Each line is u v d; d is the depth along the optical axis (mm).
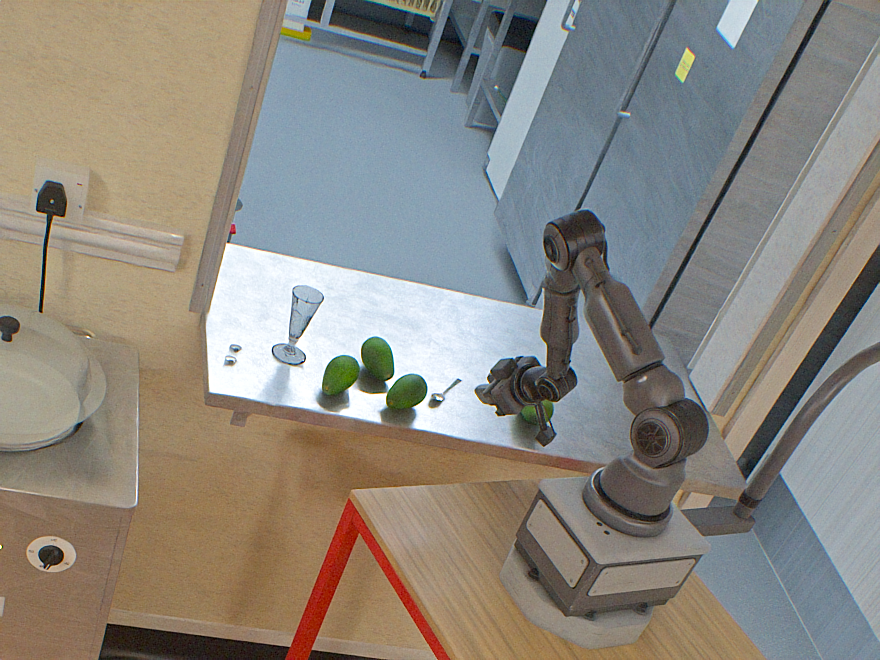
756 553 3900
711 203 3406
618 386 2464
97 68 1908
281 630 2849
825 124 3265
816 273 2281
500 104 5469
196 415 2394
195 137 1999
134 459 1957
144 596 2733
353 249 4609
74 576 1971
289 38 5989
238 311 2267
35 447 1923
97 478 1899
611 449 2285
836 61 3146
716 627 1941
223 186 2050
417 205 5040
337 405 2137
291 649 2177
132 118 1968
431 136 5605
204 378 2114
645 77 3800
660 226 3588
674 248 3499
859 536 3487
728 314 2456
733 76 3309
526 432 2245
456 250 4844
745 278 2455
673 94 3615
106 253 2123
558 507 1749
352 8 6470
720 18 3413
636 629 1824
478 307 2537
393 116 5649
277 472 2512
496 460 2538
